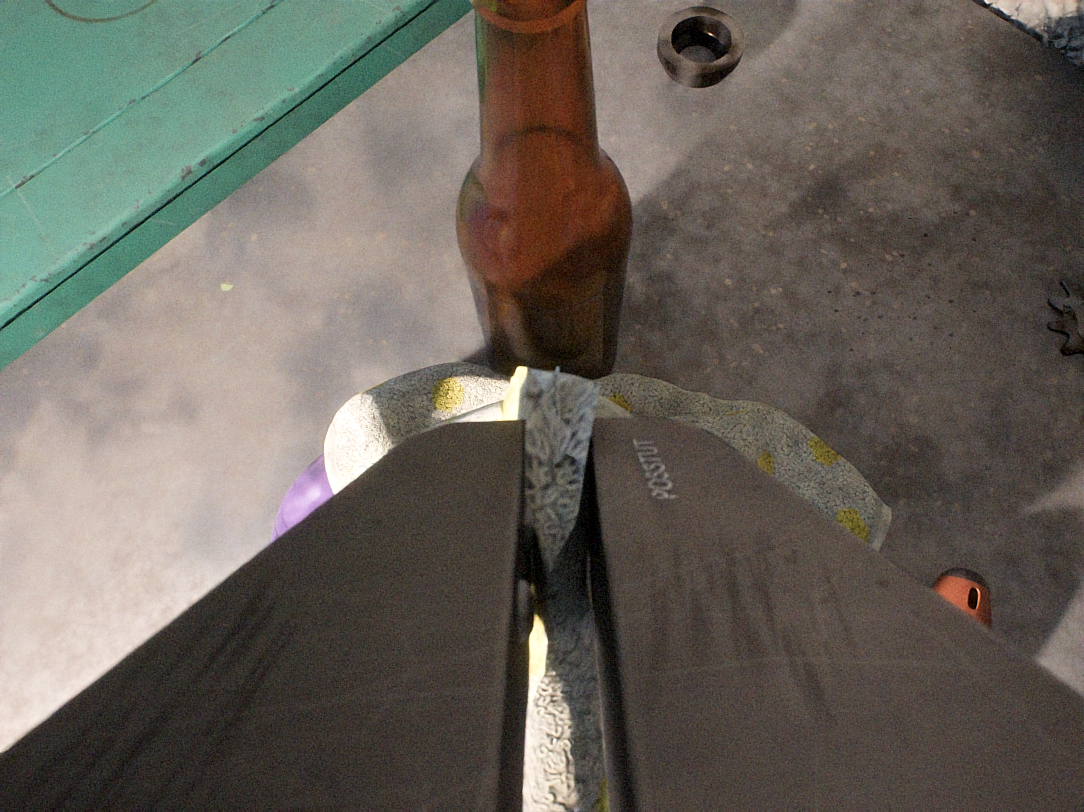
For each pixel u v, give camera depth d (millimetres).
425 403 293
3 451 352
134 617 325
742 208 385
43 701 314
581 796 102
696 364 357
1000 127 397
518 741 67
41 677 318
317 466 317
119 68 405
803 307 365
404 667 55
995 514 329
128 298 377
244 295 376
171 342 368
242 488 343
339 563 68
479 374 302
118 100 398
